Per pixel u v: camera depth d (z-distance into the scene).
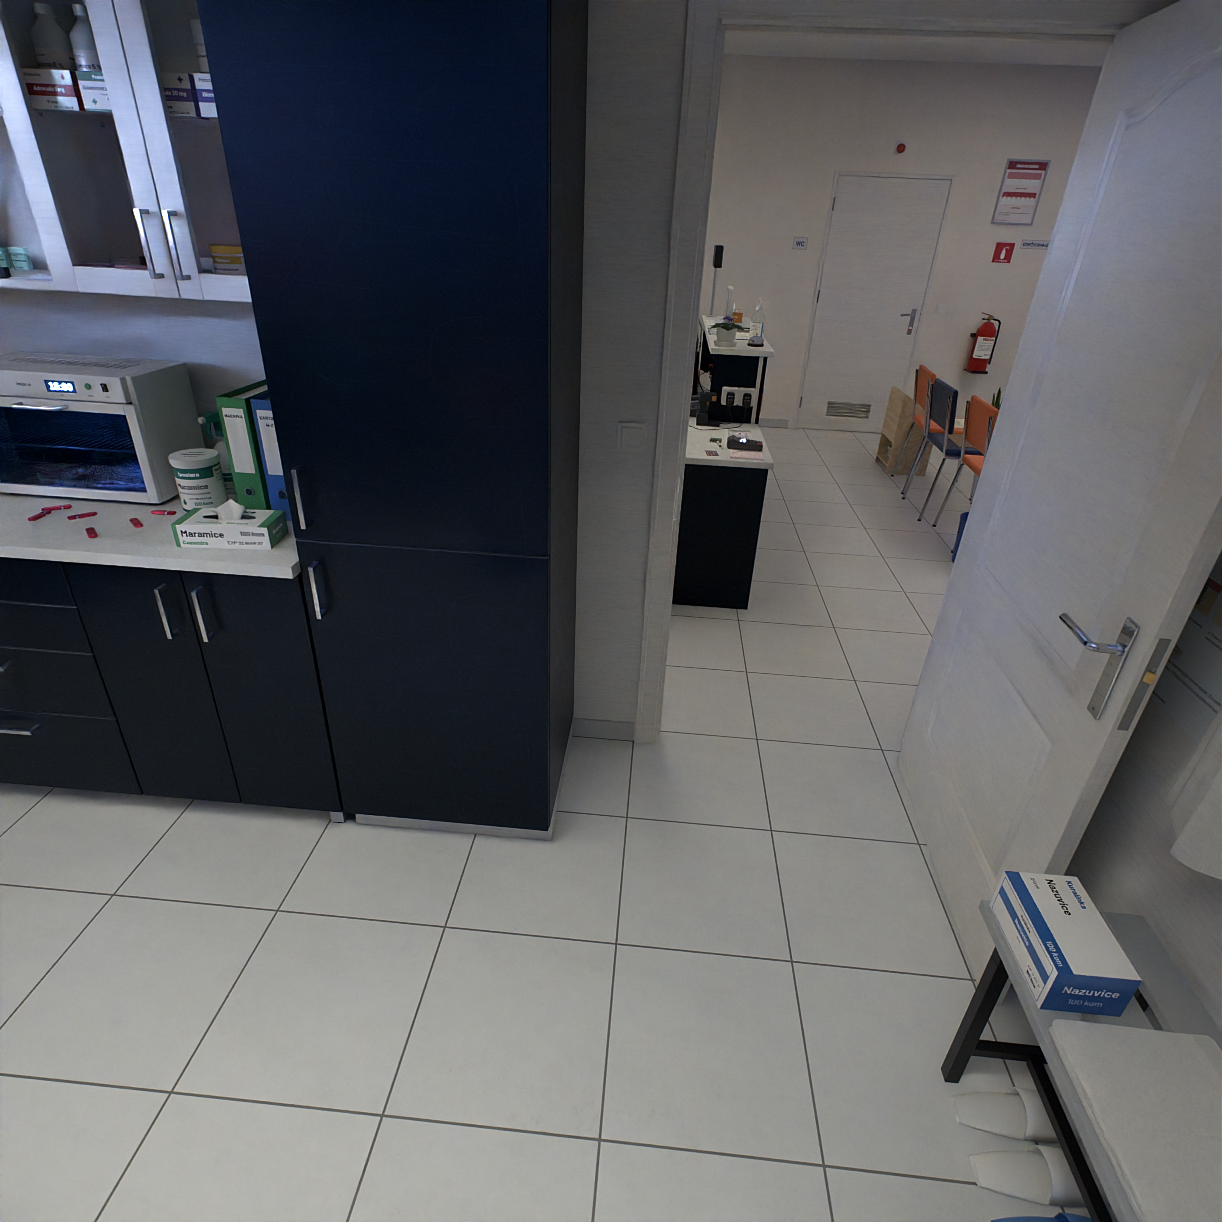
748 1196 1.386
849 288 6.185
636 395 2.015
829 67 5.489
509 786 1.979
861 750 2.592
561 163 1.407
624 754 2.516
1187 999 1.299
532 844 2.137
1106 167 1.561
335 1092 1.517
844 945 1.880
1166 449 1.276
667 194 1.780
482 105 1.245
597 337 1.951
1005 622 1.815
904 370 6.460
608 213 1.810
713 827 2.228
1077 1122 1.121
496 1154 1.429
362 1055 1.585
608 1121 1.489
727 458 3.188
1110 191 1.530
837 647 3.229
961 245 5.970
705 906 1.968
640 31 1.635
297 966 1.763
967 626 2.057
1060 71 5.393
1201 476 1.180
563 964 1.797
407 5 1.189
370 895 1.954
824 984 1.780
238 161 1.316
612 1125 1.483
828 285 6.187
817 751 2.576
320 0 1.196
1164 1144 1.062
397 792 2.023
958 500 5.117
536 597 1.693
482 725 1.886
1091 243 1.585
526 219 1.322
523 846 2.128
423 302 1.404
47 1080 1.517
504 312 1.401
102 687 1.926
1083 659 1.476
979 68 5.422
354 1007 1.679
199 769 2.042
